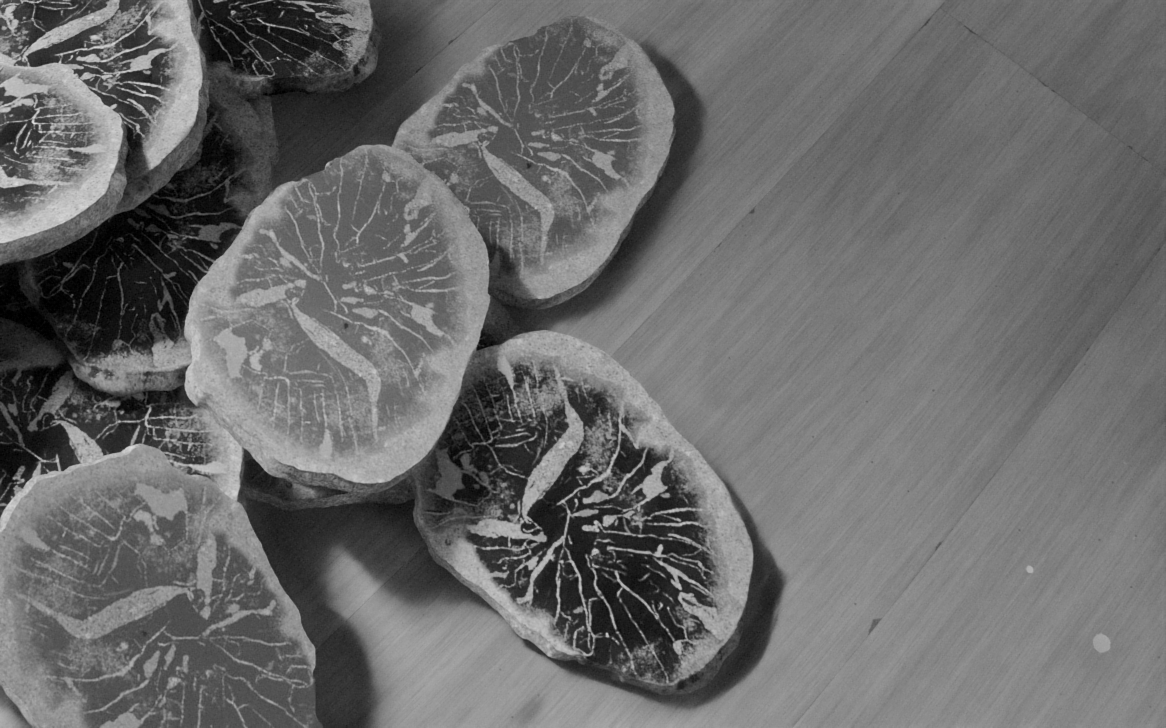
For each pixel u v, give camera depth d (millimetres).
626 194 968
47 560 787
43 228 838
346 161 927
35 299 888
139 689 789
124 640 791
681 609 839
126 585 797
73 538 793
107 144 875
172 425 861
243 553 818
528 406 884
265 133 947
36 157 874
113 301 881
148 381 860
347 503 893
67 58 946
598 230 957
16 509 787
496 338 924
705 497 862
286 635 817
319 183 915
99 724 780
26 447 853
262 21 1003
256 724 803
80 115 893
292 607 820
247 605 813
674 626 836
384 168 930
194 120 898
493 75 1011
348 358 864
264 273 879
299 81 982
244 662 807
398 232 910
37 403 866
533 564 850
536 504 863
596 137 988
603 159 980
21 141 884
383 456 840
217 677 802
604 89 1005
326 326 871
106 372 859
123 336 870
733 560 849
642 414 881
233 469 850
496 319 930
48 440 855
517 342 898
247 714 803
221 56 984
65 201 850
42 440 855
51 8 974
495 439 877
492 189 972
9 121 896
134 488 807
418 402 860
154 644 795
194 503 815
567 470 870
